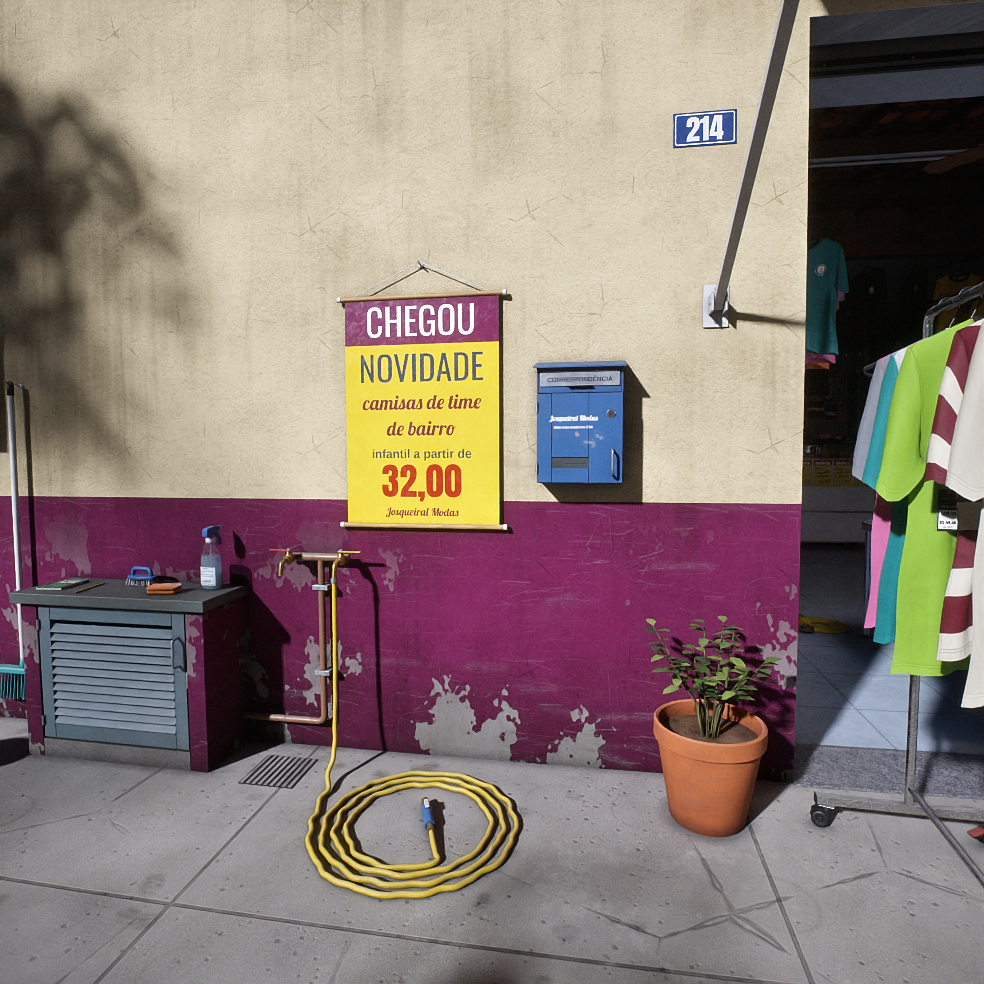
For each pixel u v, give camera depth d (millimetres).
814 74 2142
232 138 2276
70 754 2250
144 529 2432
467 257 2155
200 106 2290
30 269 2452
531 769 2178
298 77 2220
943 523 1259
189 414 2370
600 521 2131
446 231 2162
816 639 3645
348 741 2338
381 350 2205
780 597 2046
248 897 1547
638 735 2152
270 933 1430
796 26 1936
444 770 2174
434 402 2183
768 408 2018
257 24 2234
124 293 2387
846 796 1816
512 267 2131
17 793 2013
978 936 1398
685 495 2079
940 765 2167
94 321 2416
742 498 2048
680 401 2064
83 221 2400
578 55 2053
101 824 1849
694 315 2040
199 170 2305
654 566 2109
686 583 2095
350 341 2222
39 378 2474
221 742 2231
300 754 2289
